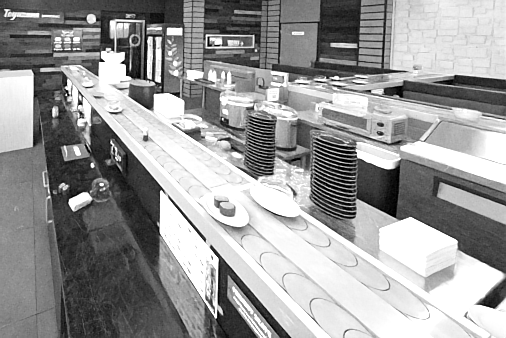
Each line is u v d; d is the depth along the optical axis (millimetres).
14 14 5319
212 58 5938
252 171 1250
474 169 1289
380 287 574
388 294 558
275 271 609
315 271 607
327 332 485
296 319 511
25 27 5430
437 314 519
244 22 6269
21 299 1348
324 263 629
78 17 5843
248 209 819
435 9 4018
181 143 1312
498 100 2562
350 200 947
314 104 2572
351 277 593
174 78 5731
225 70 3765
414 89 3120
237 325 675
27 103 3077
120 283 843
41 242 1713
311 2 5526
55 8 5642
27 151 3010
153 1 6564
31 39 5481
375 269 618
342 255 656
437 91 2944
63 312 1046
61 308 1042
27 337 1181
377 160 1647
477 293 693
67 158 1662
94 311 757
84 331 706
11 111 3001
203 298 793
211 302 759
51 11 5596
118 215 1156
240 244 686
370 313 517
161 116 2129
